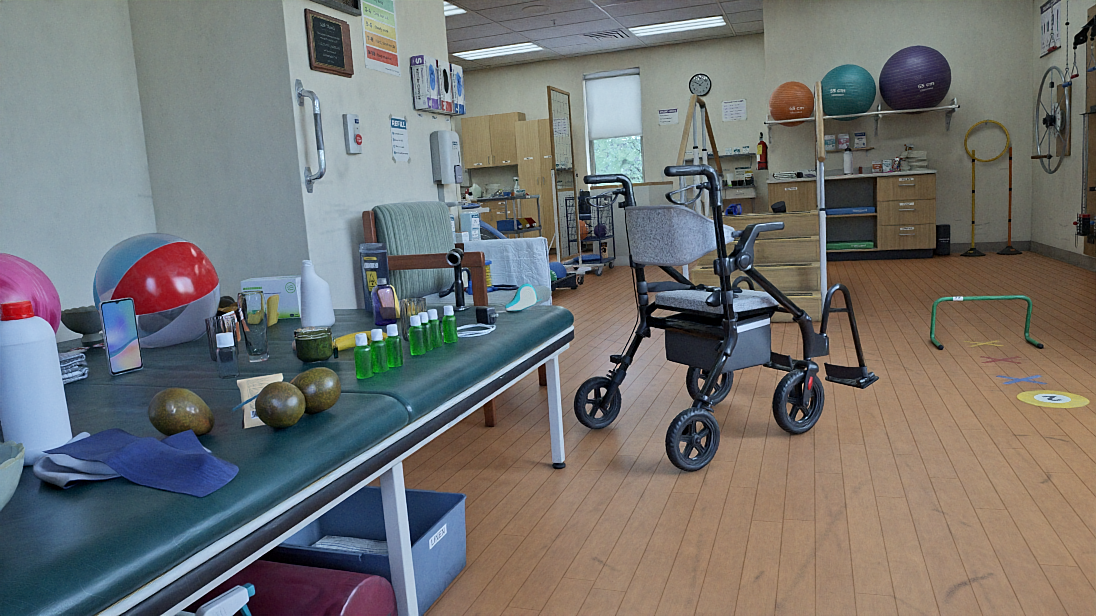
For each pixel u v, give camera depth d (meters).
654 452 2.393
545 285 3.257
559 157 7.125
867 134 7.670
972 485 1.954
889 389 2.900
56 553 0.747
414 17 3.384
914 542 1.675
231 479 0.945
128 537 0.792
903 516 1.809
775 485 2.060
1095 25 5.101
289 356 1.744
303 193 2.624
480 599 1.572
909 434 2.380
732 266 2.247
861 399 2.797
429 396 1.386
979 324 3.991
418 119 3.409
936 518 1.783
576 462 2.352
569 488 2.146
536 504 2.049
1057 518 1.727
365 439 1.180
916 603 1.432
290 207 2.646
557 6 7.918
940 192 7.531
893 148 7.611
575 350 4.063
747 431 2.531
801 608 1.450
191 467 0.942
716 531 1.809
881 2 7.427
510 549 1.792
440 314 2.149
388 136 3.163
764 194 10.314
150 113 2.790
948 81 6.914
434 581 1.564
